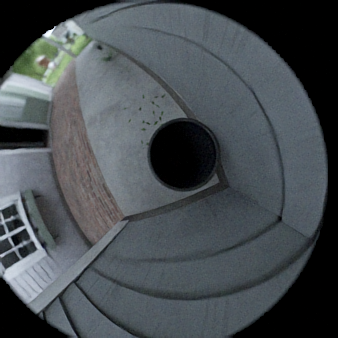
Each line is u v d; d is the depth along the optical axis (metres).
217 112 0.220
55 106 1.254
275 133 0.057
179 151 0.496
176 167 0.521
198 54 0.082
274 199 0.098
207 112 0.285
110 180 0.856
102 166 0.859
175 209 0.557
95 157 0.874
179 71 0.211
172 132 0.248
